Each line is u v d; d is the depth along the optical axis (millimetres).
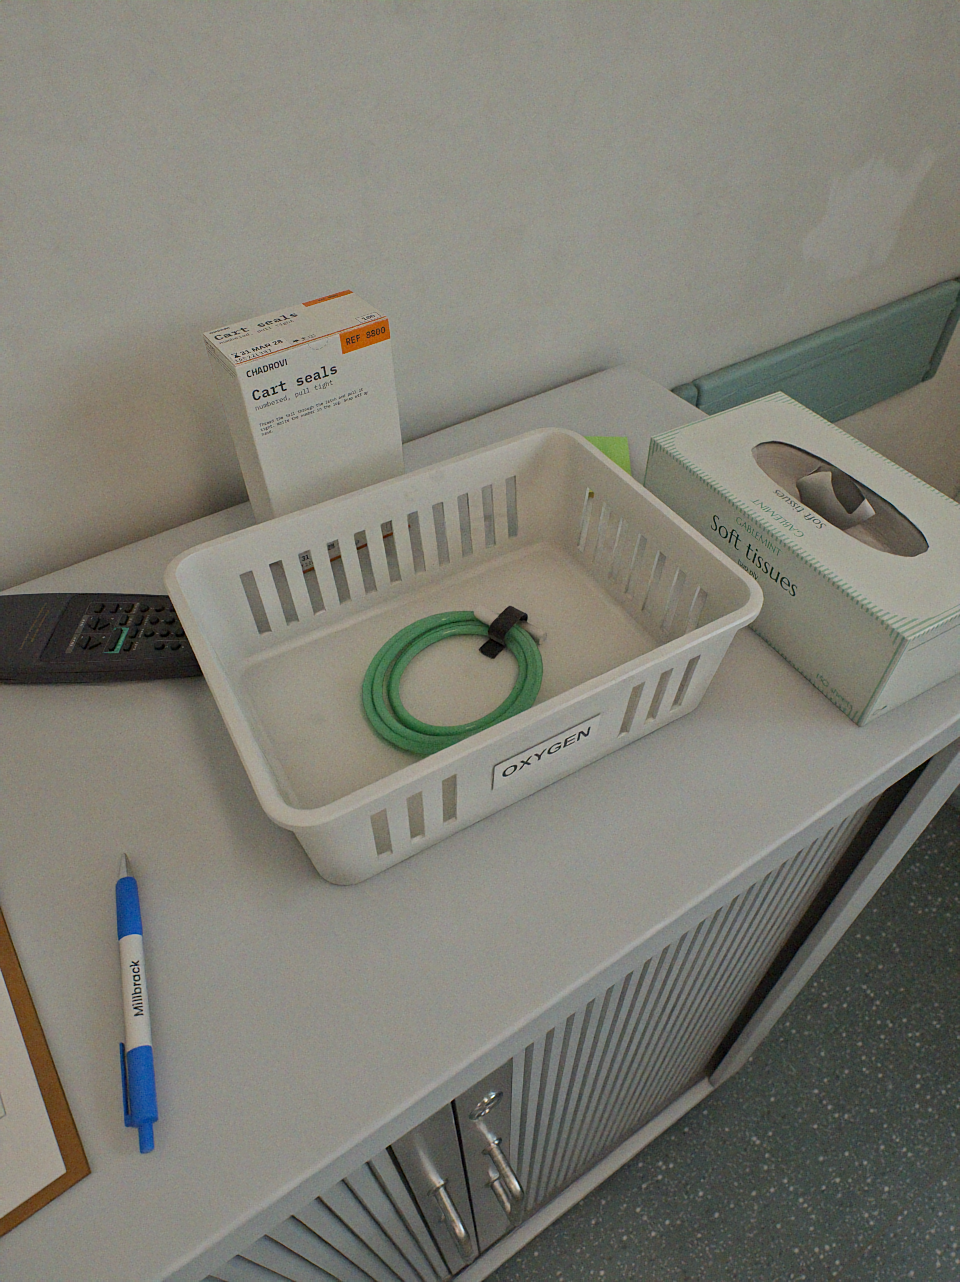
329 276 562
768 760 445
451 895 395
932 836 1507
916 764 478
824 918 744
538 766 405
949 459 1348
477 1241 960
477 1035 351
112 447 553
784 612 480
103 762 454
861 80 720
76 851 416
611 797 431
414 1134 457
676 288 754
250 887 400
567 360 735
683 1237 1102
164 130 456
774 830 416
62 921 390
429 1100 345
